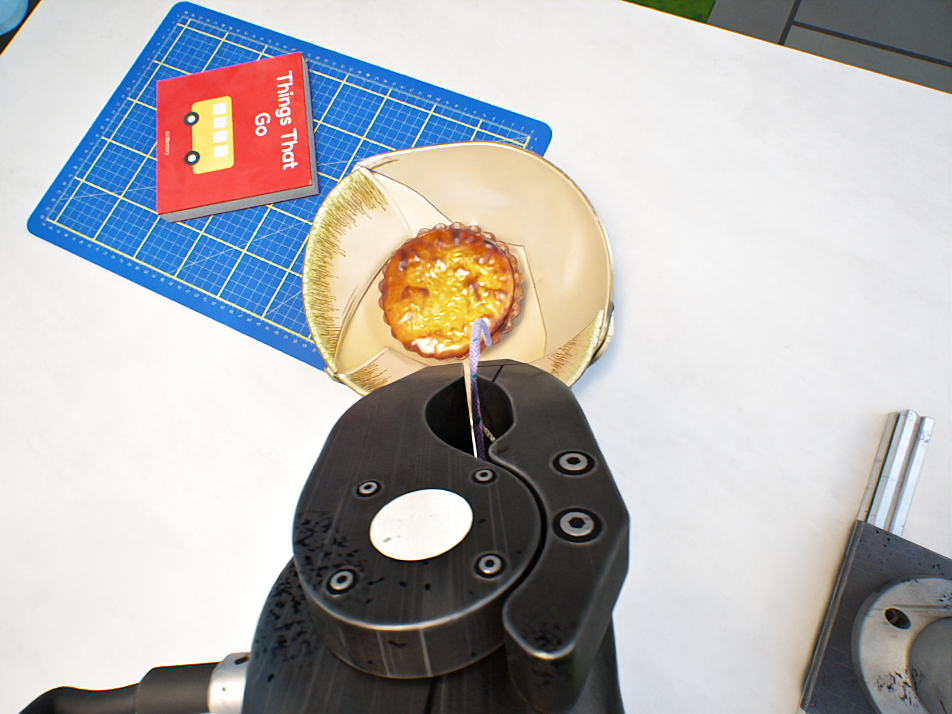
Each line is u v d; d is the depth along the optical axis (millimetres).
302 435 424
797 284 415
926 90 444
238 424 431
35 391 455
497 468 101
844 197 429
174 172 470
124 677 392
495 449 107
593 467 98
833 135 442
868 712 322
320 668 76
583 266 389
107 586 410
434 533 84
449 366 176
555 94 477
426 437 115
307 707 71
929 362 392
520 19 500
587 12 495
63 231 488
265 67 488
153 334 457
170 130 481
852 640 331
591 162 457
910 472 357
